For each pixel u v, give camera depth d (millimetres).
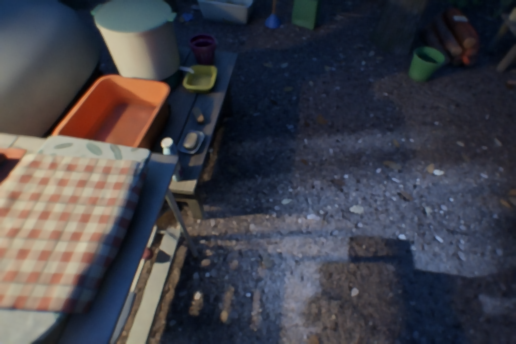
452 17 2492
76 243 617
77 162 740
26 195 677
